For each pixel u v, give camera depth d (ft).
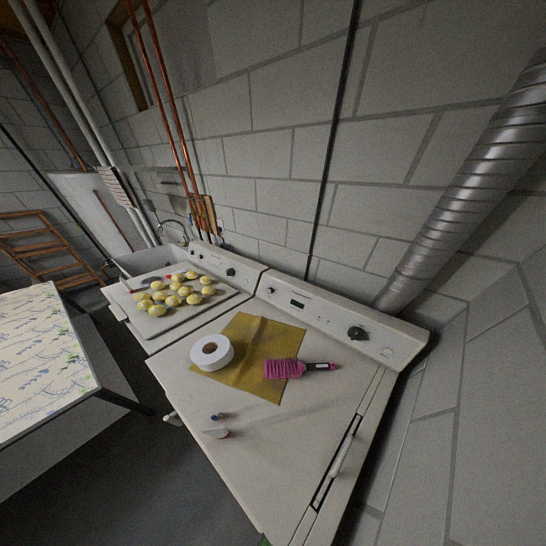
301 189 2.432
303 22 1.568
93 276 7.186
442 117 1.387
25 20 3.019
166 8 2.519
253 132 2.417
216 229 4.237
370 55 1.441
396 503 1.058
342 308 2.328
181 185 4.260
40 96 4.265
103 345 4.568
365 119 1.664
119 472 3.116
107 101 4.273
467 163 1.258
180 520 2.697
